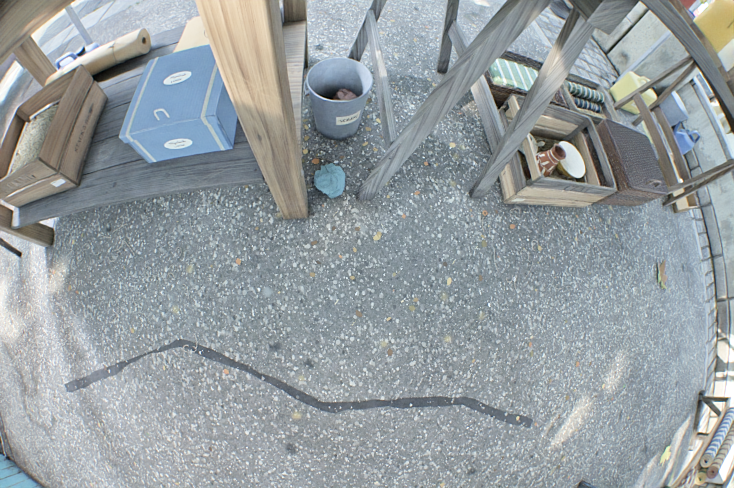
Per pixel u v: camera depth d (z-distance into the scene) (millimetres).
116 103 528
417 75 945
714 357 943
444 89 384
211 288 698
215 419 620
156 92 415
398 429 680
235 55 235
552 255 853
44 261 604
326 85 760
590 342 806
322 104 665
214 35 202
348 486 623
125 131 390
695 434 749
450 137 895
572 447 712
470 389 726
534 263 836
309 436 647
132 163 502
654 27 803
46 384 503
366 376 703
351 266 761
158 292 672
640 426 758
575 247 876
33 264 588
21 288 551
